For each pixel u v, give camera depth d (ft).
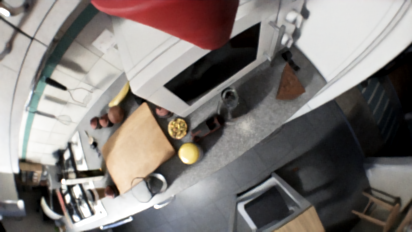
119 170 1.566
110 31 1.314
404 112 2.391
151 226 4.194
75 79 1.437
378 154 2.810
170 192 1.451
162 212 4.254
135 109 1.772
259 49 1.185
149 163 1.498
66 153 2.011
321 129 3.770
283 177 3.761
